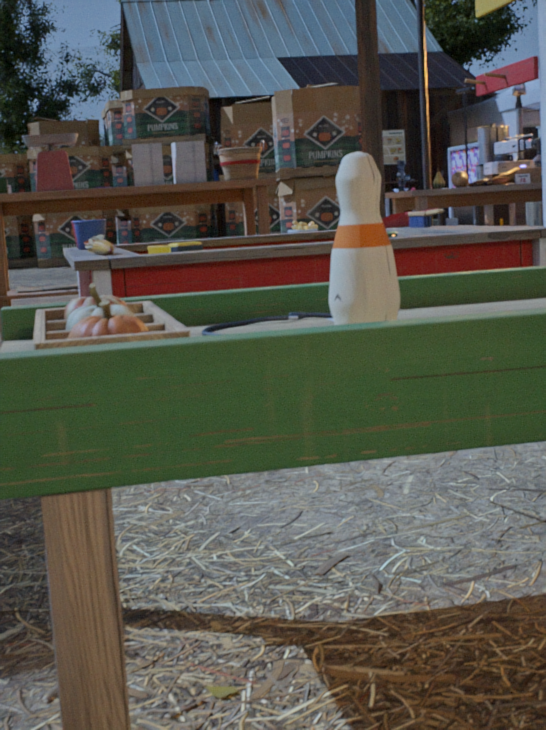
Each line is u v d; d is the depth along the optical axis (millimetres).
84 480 1111
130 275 3230
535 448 2824
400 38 22951
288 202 14754
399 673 1527
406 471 2668
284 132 14619
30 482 1100
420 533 2163
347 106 14525
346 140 14578
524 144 8635
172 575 1996
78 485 1110
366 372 1154
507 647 1592
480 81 3792
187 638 1702
